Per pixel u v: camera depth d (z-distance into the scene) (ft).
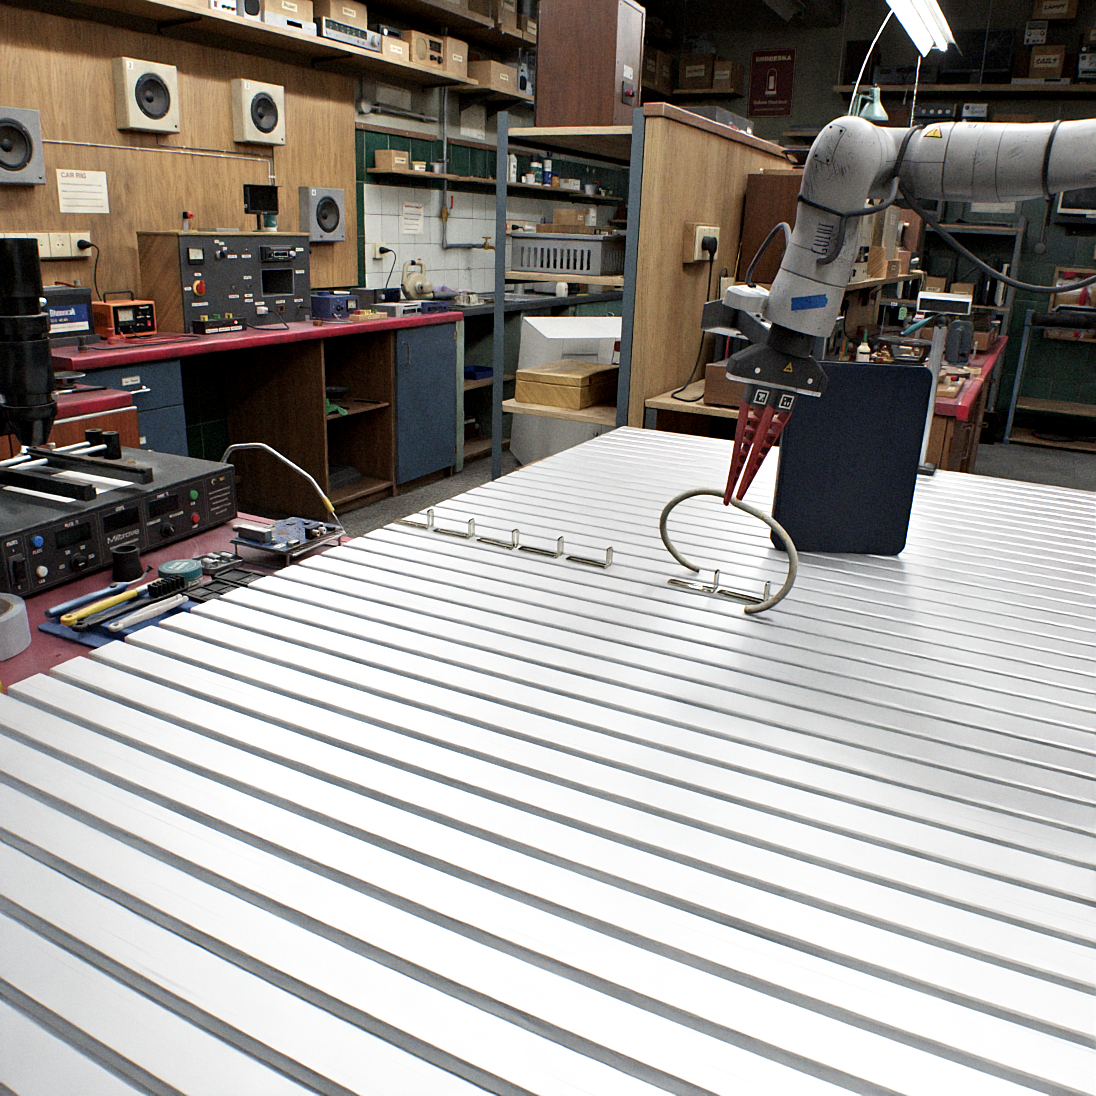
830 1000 1.659
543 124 7.552
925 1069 1.515
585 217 21.272
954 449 9.257
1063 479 17.556
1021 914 1.885
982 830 2.163
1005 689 2.867
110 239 11.493
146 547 4.265
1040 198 20.845
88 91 10.810
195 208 12.557
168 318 11.416
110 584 3.680
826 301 3.017
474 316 17.814
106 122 11.107
